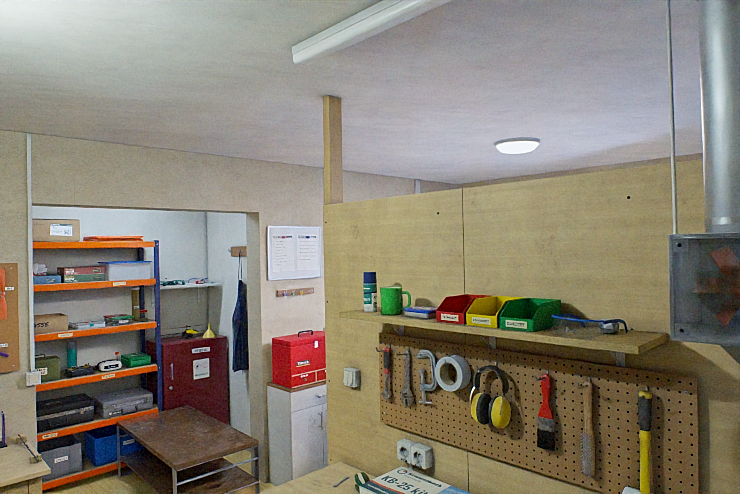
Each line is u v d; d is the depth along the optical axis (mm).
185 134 3022
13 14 1458
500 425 1570
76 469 3926
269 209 4001
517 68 2016
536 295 1577
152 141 3188
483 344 1717
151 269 4725
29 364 2866
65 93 2194
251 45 1736
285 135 3111
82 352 4305
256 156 3778
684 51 1858
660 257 1322
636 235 1365
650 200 1338
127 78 2029
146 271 4693
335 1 1440
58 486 3901
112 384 4465
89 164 3107
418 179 5208
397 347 1972
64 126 2758
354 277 2181
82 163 3079
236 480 3614
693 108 2655
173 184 3471
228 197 3757
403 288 1978
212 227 5025
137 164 3307
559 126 3017
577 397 1462
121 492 3794
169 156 3455
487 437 1682
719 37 879
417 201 1922
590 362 1438
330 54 1684
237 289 4684
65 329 3903
